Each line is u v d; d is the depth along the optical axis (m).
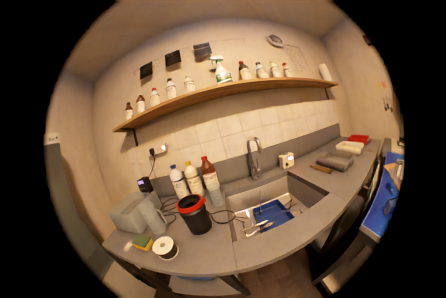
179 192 0.619
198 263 0.205
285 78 0.557
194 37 0.632
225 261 0.206
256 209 0.596
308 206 0.455
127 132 0.684
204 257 0.229
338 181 0.318
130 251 0.200
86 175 0.464
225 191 0.646
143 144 0.709
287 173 0.657
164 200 0.678
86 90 0.425
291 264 0.493
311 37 0.678
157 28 0.496
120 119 0.663
